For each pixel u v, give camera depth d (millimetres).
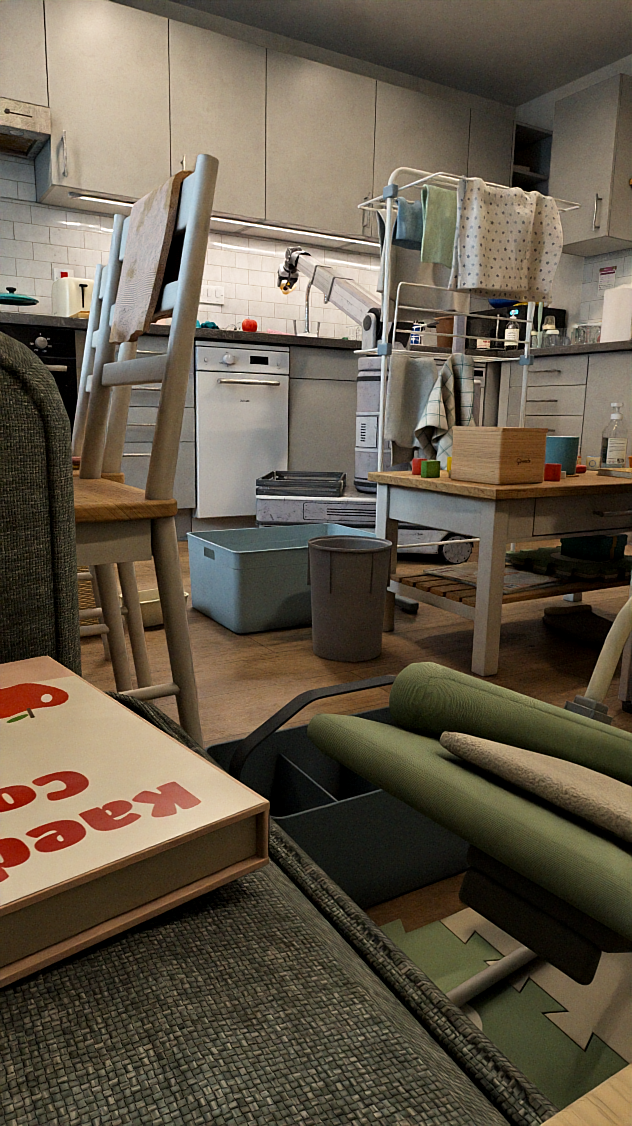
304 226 3590
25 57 2868
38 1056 139
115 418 1302
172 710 1435
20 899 152
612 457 2028
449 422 2388
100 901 168
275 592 1956
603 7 3385
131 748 221
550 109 4272
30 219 3265
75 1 2920
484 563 1620
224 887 199
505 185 4139
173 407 913
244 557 1888
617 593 2481
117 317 1056
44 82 2915
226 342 3211
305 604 2012
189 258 893
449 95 4238
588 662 1768
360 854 842
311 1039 149
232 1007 155
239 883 202
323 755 1034
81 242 3386
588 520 1750
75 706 252
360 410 3006
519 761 389
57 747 221
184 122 3209
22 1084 132
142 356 3050
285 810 990
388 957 202
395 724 1092
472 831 355
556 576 1947
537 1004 718
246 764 973
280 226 3588
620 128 3569
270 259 3860
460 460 1706
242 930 182
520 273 2154
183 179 952
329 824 810
